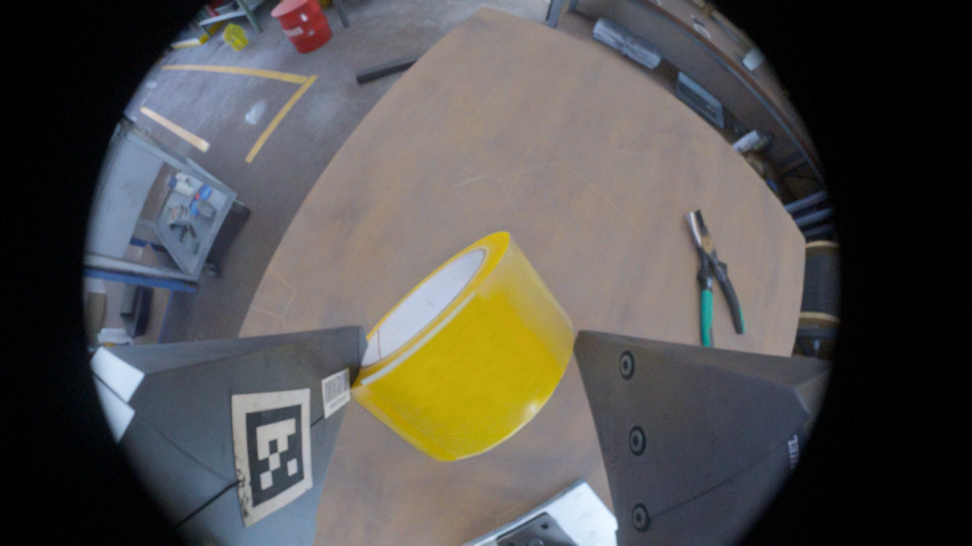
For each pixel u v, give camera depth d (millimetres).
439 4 1278
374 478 274
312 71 1227
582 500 253
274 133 1181
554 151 311
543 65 327
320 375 72
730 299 277
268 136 1181
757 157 930
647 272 294
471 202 305
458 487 272
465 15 1256
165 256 1129
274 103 1209
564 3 1051
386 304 295
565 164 309
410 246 301
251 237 1120
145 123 1315
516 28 338
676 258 295
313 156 1154
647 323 288
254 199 1141
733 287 289
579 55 331
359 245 302
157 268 681
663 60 994
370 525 266
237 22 1409
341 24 1280
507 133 314
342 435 280
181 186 874
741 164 310
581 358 100
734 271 291
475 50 332
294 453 53
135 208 499
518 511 267
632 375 63
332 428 76
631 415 60
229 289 1096
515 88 322
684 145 312
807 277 694
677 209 302
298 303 297
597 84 323
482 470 274
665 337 285
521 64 327
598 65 328
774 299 285
